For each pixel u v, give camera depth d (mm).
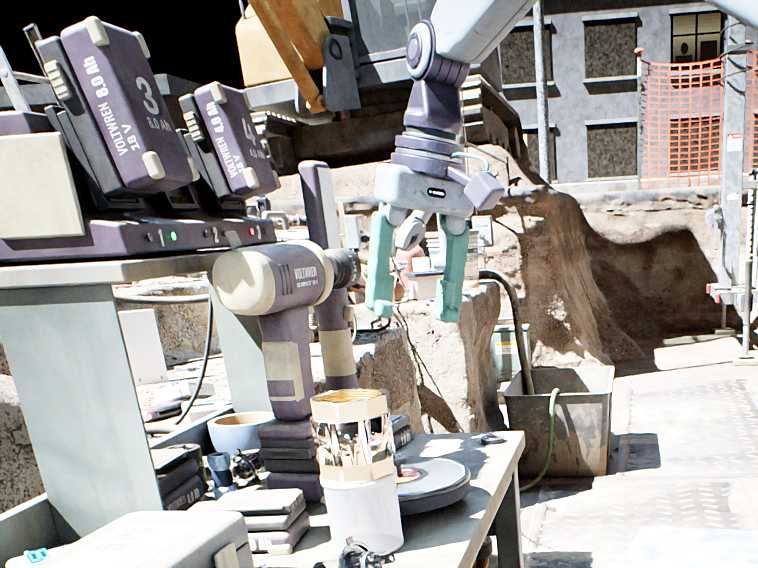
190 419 1379
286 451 932
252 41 6351
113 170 776
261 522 802
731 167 6847
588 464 3951
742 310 6470
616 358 6931
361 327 3307
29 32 5087
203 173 995
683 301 8488
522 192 5665
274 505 808
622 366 6788
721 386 5797
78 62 741
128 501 849
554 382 4487
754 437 4482
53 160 748
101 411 815
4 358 1558
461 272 849
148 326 1776
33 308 782
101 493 849
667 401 5436
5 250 787
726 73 6616
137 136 761
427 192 782
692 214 8436
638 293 8621
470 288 3751
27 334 792
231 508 805
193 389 1481
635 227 8531
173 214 938
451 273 845
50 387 810
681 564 767
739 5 516
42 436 831
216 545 690
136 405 809
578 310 6468
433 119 759
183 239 874
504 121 7772
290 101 6424
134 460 831
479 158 751
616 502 3597
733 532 835
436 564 768
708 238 8462
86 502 855
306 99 5952
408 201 777
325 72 5876
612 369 4345
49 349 795
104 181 780
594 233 8558
